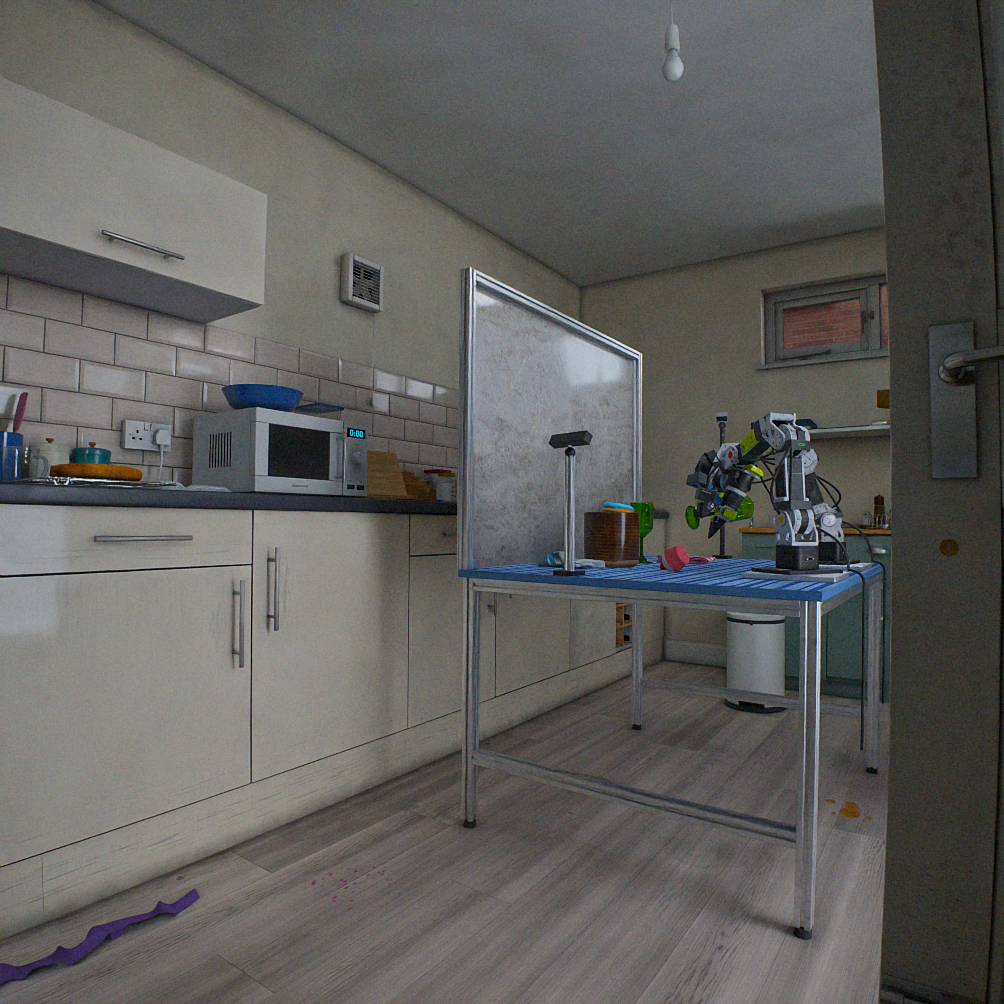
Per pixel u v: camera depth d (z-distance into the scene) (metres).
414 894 1.470
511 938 1.312
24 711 1.284
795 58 2.178
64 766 1.342
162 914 1.358
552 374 2.243
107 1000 1.091
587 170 2.961
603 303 4.386
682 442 4.056
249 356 2.390
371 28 2.077
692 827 1.812
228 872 1.541
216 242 1.920
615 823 1.840
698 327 4.014
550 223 3.509
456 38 2.125
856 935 1.303
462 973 1.202
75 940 1.252
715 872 1.569
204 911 1.377
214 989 1.136
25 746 1.283
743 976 1.189
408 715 2.207
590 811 1.918
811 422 3.421
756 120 2.545
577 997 1.139
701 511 2.074
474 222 3.506
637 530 1.977
